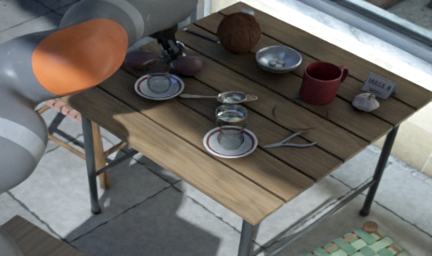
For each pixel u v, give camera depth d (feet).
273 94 5.061
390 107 4.980
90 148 5.743
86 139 5.617
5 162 2.834
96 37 3.248
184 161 4.547
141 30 3.889
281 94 5.068
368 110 4.874
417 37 6.291
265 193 4.352
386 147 5.719
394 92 5.102
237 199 4.313
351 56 5.422
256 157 4.586
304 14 6.845
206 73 5.228
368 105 4.854
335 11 6.732
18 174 2.912
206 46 5.480
